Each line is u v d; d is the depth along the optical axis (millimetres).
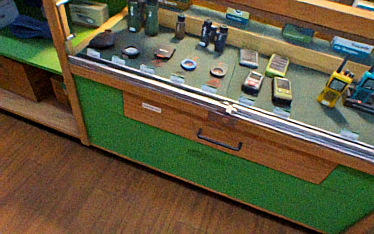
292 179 899
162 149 1050
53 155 1269
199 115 833
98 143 1198
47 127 1351
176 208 1154
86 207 1113
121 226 1075
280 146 810
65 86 928
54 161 1247
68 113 1325
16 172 1187
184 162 1058
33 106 1332
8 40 1082
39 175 1189
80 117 1083
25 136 1327
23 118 1379
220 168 1001
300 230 1142
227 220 1140
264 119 779
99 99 977
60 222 1059
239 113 792
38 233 1021
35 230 1027
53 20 779
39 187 1150
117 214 1107
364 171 749
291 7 530
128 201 1152
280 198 995
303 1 516
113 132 1093
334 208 924
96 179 1207
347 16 506
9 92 1382
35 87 1291
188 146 979
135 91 862
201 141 927
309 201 947
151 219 1108
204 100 791
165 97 832
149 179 1237
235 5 568
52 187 1157
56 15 763
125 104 937
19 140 1307
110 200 1146
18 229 1023
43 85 1336
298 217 1038
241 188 1041
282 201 1004
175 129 933
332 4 521
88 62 858
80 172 1223
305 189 910
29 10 1271
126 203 1145
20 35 1116
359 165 740
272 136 784
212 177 1060
